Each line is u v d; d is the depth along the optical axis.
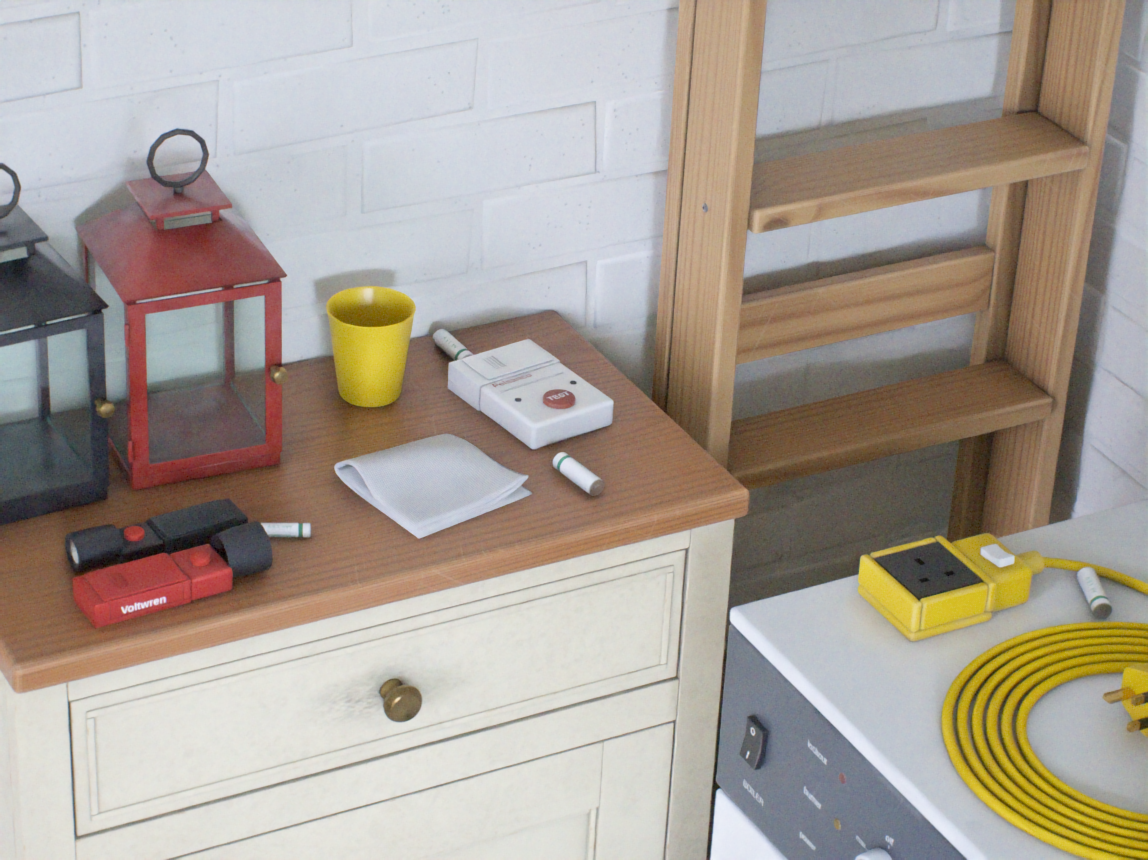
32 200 2.329
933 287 2.725
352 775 2.324
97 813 2.223
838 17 2.613
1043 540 2.316
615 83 2.537
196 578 2.185
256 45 2.356
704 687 2.459
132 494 2.316
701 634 2.429
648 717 2.445
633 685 2.422
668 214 2.557
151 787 2.238
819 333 2.686
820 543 2.901
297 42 2.373
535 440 2.394
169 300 2.248
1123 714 2.120
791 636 2.187
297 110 2.401
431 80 2.448
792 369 2.781
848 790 2.114
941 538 2.248
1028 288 2.740
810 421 2.680
